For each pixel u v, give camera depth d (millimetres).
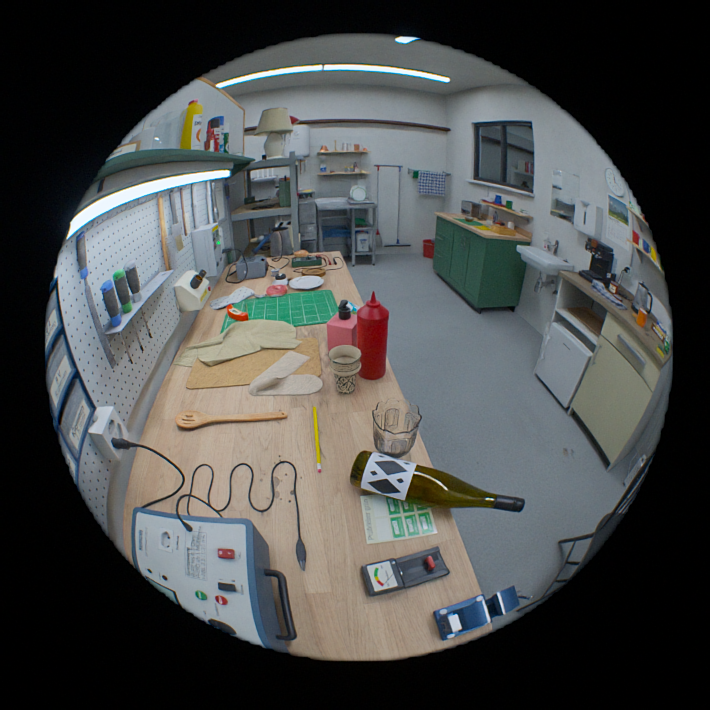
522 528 1199
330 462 611
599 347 1472
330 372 865
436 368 2365
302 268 1604
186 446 618
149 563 262
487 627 254
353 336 834
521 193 2597
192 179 720
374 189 4317
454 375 2289
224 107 1299
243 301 1266
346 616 330
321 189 4182
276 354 931
